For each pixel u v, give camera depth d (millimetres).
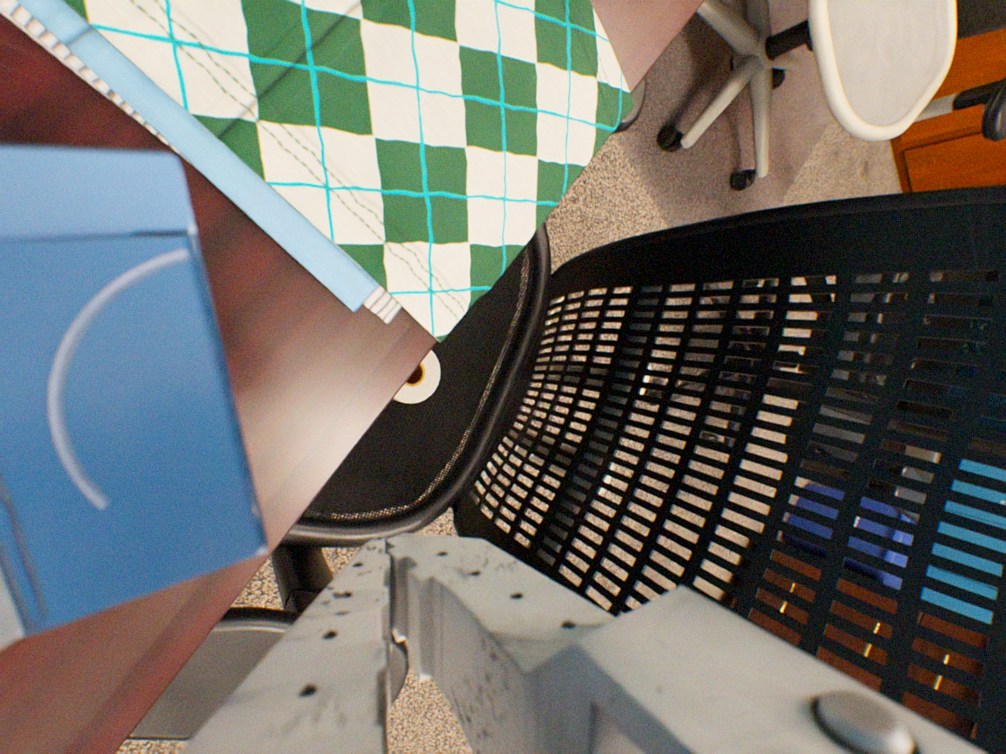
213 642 318
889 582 1821
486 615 64
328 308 178
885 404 341
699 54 1325
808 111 1666
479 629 62
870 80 964
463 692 69
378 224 177
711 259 461
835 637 1472
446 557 82
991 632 274
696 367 448
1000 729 257
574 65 215
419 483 581
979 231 325
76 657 151
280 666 55
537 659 54
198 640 169
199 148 146
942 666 279
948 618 286
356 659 56
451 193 191
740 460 392
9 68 126
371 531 512
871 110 985
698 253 473
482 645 62
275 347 170
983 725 261
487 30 190
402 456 540
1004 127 945
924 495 1012
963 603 1692
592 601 420
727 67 1397
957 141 1890
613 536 441
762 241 424
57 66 131
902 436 330
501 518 560
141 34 134
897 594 304
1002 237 316
